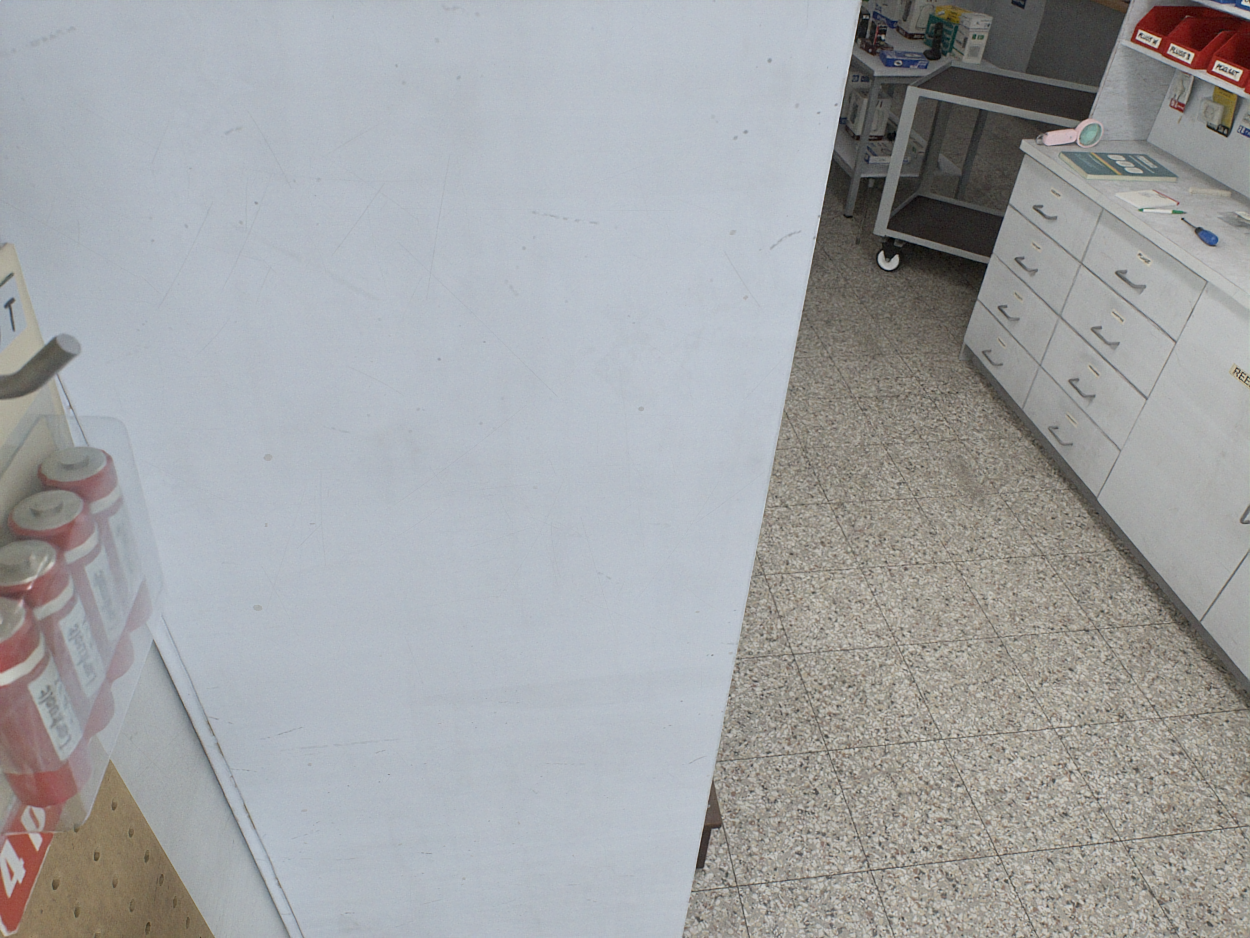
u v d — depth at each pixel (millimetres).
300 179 350
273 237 364
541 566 507
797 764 2091
